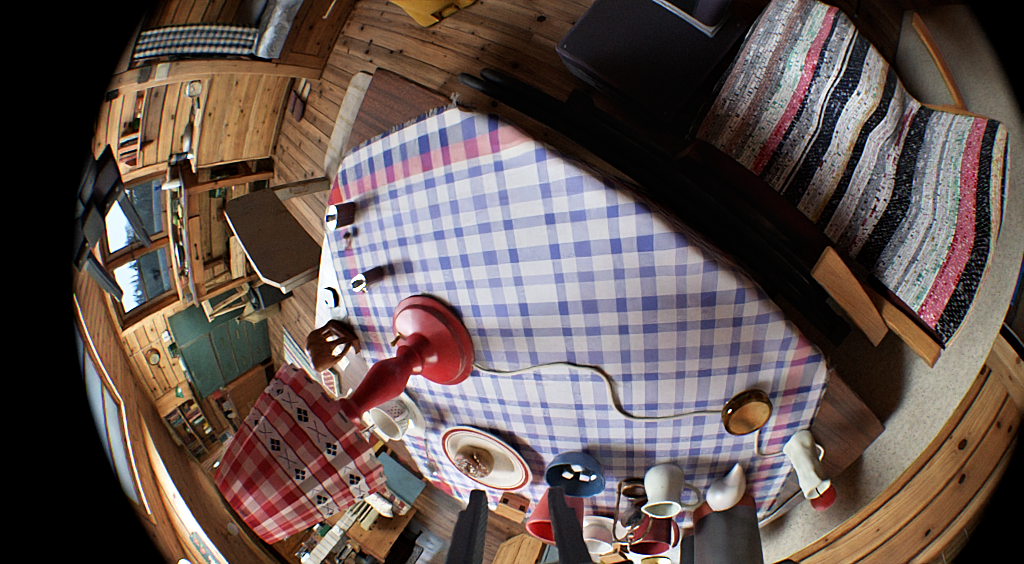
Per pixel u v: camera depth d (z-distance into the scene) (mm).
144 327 665
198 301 1134
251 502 107
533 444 487
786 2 357
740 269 467
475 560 112
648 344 381
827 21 319
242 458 127
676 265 341
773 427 370
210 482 1353
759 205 557
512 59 980
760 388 359
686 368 378
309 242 604
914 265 291
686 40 634
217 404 1618
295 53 915
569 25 893
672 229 333
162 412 738
